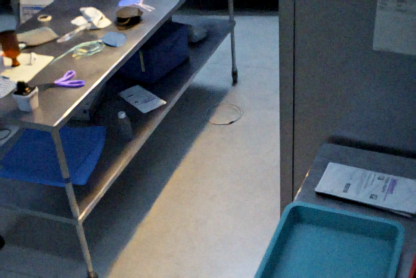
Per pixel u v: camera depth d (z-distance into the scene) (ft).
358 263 4.718
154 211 10.082
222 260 9.114
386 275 4.578
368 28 5.264
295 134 6.196
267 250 4.666
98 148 9.170
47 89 7.775
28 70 8.211
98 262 9.256
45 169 8.837
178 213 10.003
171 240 9.521
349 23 5.308
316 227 5.056
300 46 5.624
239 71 13.558
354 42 5.387
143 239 9.581
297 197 5.395
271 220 9.722
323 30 5.443
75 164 8.881
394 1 5.038
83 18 9.427
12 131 12.272
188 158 11.162
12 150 9.271
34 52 8.628
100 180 8.571
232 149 11.287
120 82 10.713
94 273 8.592
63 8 9.796
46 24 9.352
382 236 4.877
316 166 5.721
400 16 5.087
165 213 10.025
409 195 5.245
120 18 9.258
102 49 8.542
